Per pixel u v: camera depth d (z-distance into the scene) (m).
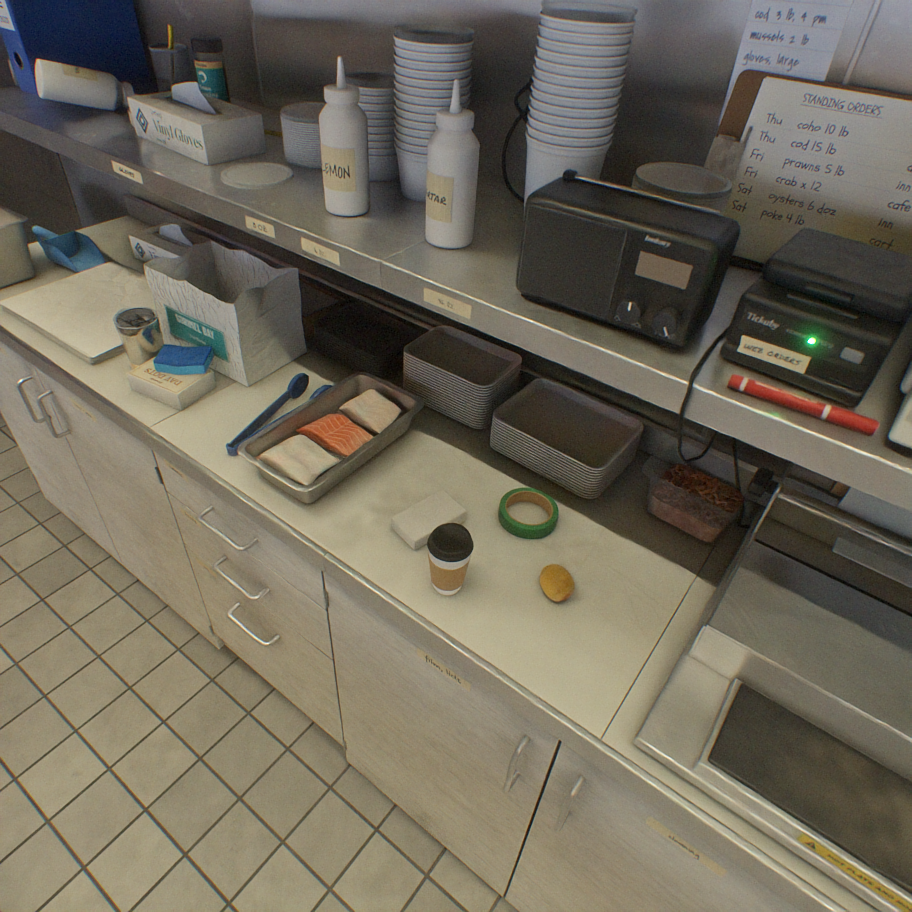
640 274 0.683
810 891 0.689
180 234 1.703
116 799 1.549
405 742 1.238
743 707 0.783
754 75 0.841
